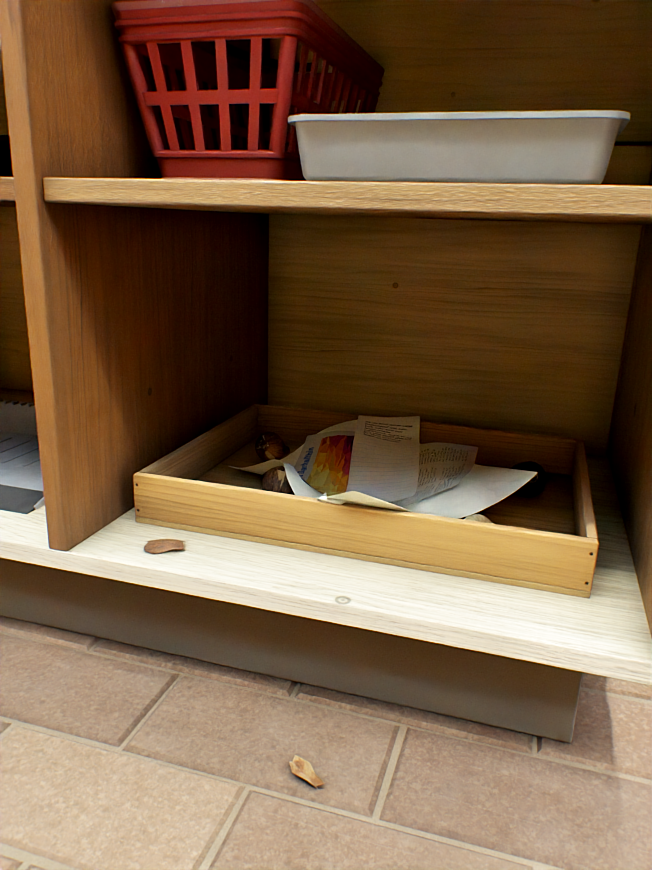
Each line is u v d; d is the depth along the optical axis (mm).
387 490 751
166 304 733
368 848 474
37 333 565
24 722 586
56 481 601
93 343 621
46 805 502
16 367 1170
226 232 848
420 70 862
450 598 563
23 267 552
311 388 1021
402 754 561
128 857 463
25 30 502
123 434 684
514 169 466
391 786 529
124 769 537
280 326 1009
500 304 910
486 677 582
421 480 748
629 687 651
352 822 495
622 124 462
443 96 863
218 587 580
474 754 562
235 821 494
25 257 549
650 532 566
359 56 696
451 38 843
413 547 603
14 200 547
